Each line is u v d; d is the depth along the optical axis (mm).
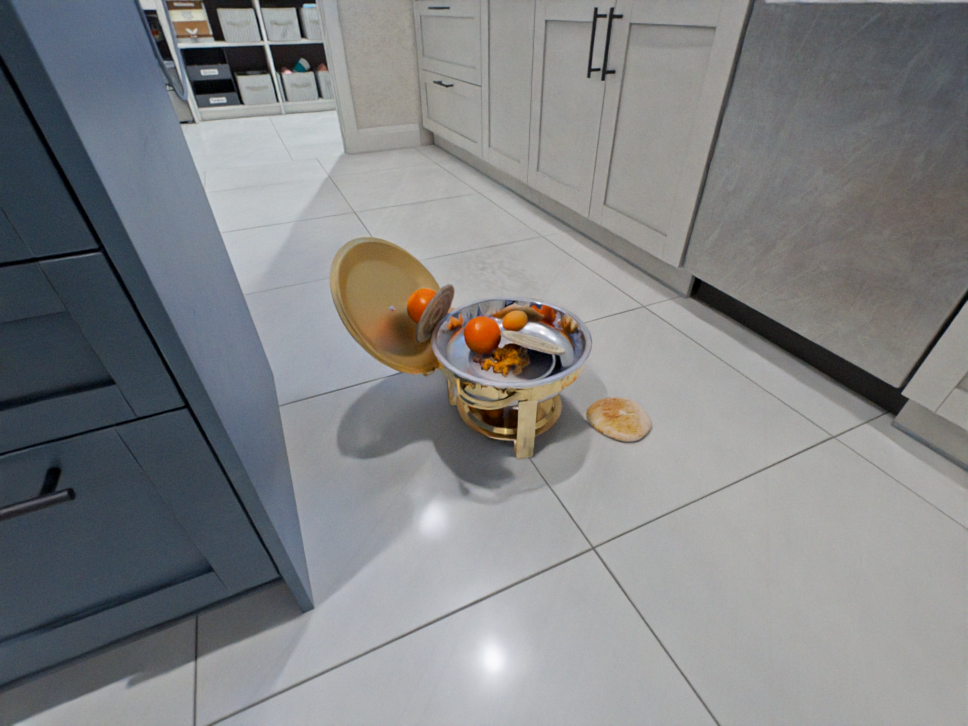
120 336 384
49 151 309
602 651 662
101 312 368
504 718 601
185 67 3655
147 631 679
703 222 1235
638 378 1140
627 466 924
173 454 464
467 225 1935
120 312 374
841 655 655
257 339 1034
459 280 1551
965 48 715
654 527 817
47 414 394
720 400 1075
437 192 2277
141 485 478
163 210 487
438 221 1973
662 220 1366
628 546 789
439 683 633
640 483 891
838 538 797
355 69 2638
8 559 462
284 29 3599
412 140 2963
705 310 1388
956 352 820
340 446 973
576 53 1506
